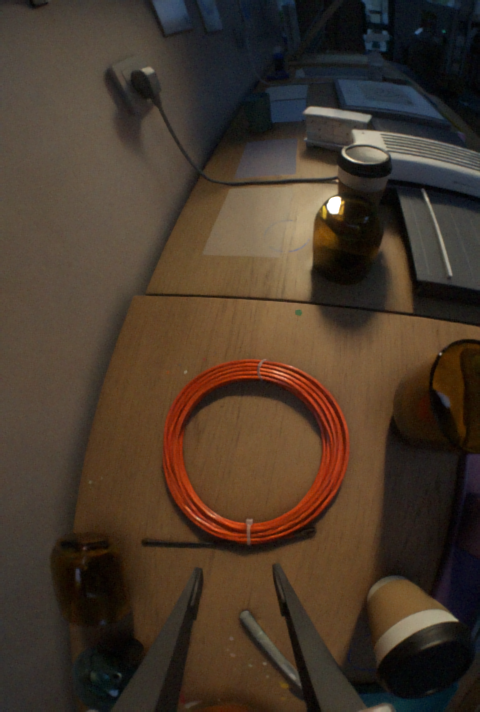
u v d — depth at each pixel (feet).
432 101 1.391
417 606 0.283
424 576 0.438
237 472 0.688
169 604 0.557
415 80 7.784
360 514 0.568
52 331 0.704
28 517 0.569
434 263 0.709
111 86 0.610
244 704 0.325
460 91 6.043
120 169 0.839
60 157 0.563
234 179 1.296
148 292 1.104
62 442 0.760
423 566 0.453
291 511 0.591
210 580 0.575
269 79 2.150
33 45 0.236
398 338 0.717
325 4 4.096
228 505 0.657
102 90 0.584
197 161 1.418
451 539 0.439
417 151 0.764
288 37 2.760
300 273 0.956
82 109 0.552
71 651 0.465
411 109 1.216
